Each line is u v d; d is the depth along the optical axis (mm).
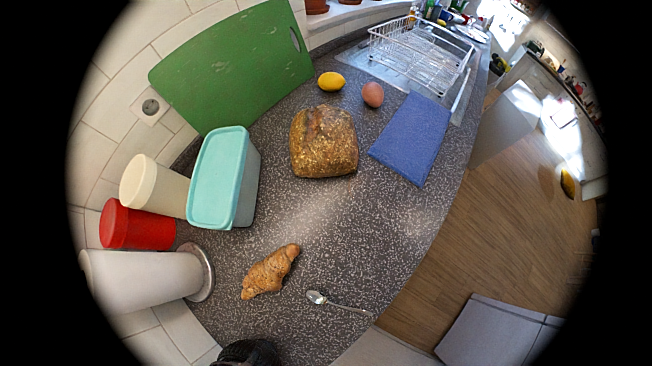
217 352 181
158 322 137
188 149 332
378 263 282
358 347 534
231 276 266
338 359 391
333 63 495
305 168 298
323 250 292
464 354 528
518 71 1381
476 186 1277
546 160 1413
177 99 225
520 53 1242
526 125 668
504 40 1434
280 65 367
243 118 369
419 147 368
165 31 139
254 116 391
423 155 359
